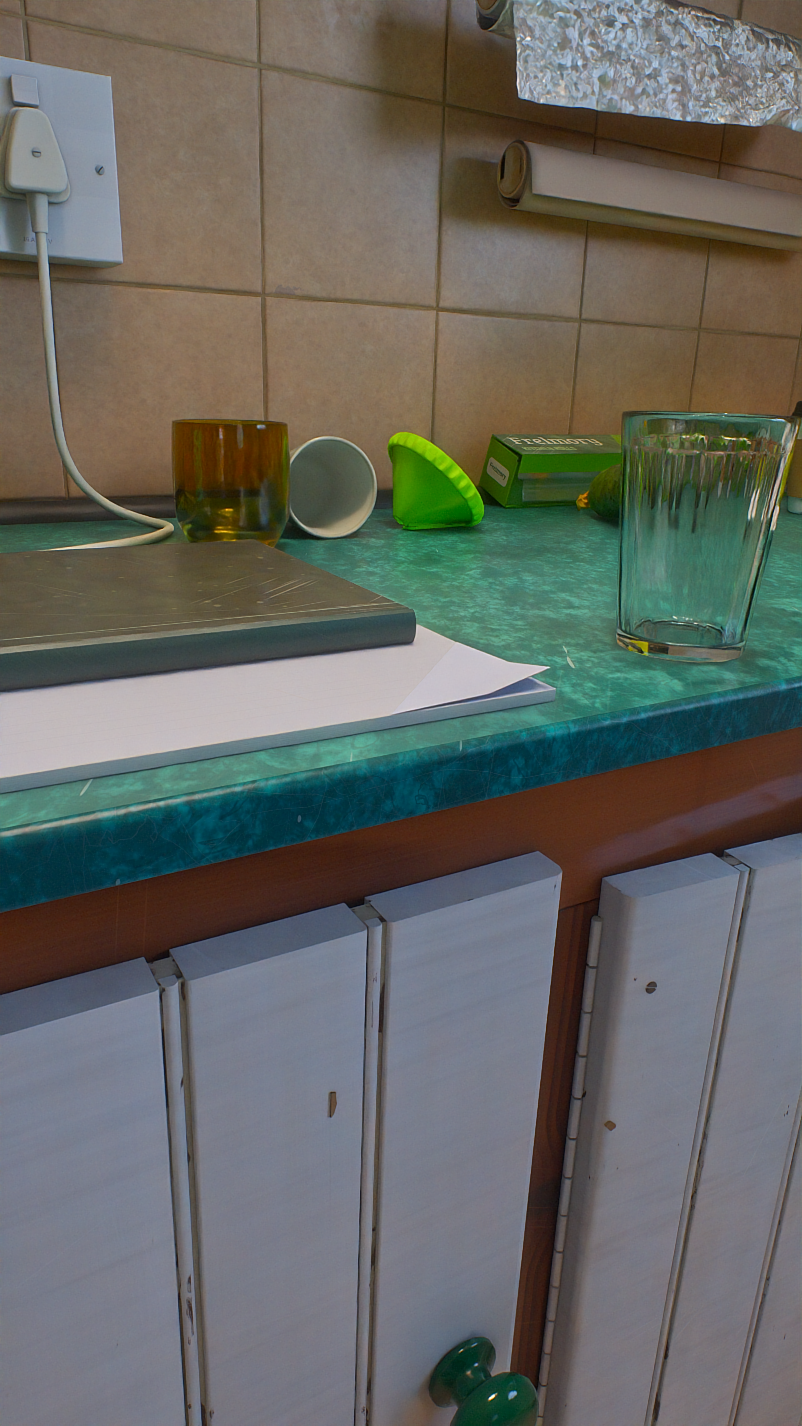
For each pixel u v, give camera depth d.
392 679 0.339
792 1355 0.583
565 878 0.392
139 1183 0.300
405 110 0.775
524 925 0.356
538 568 0.590
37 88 0.604
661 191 0.844
